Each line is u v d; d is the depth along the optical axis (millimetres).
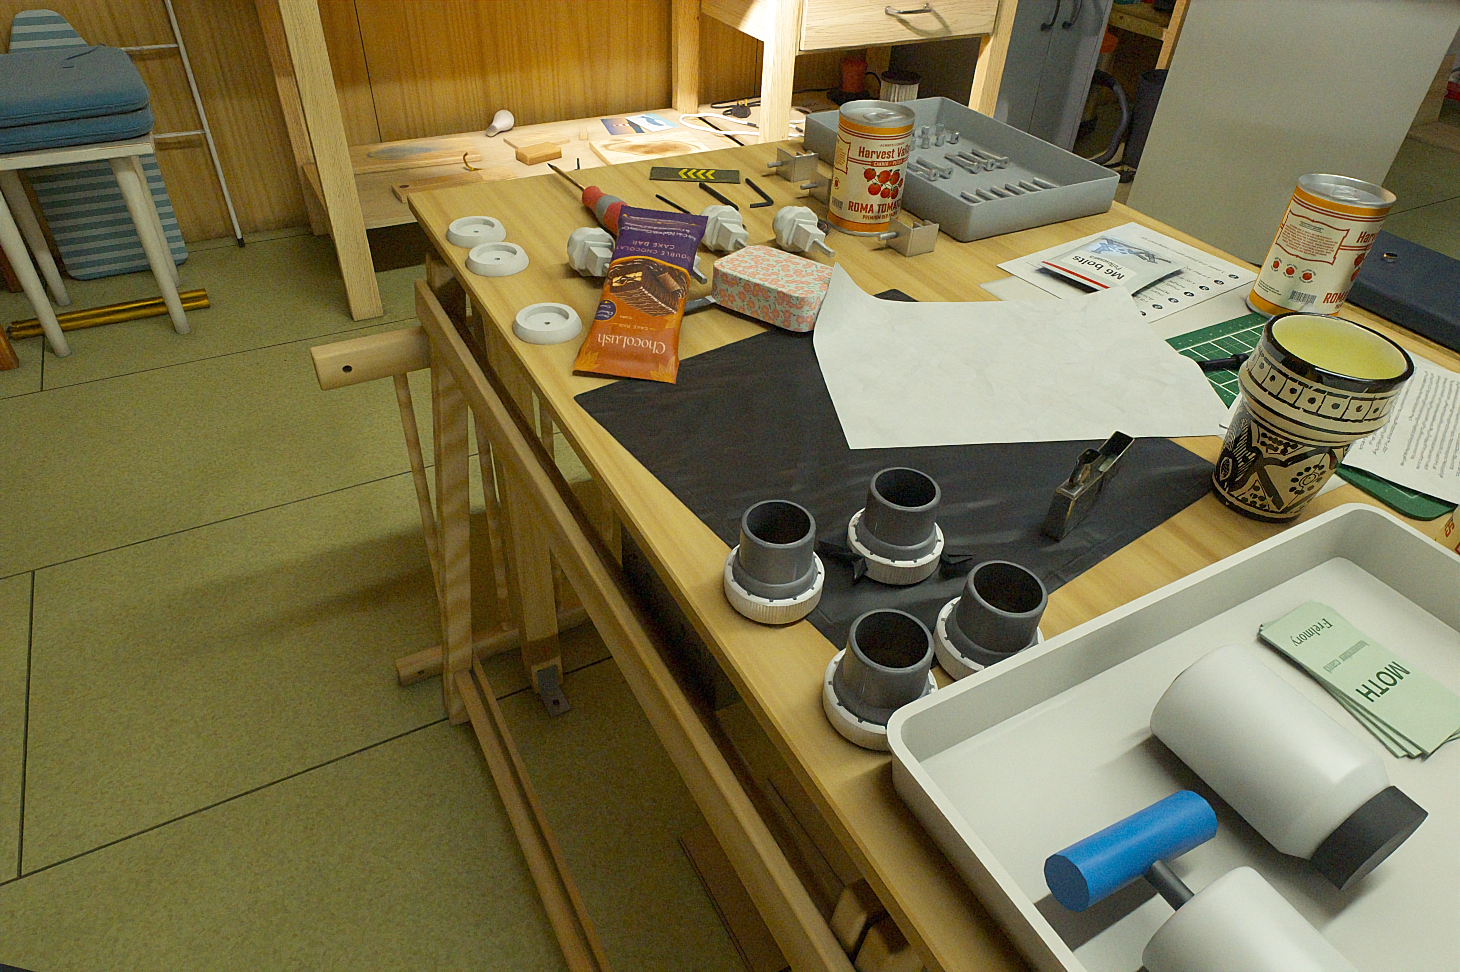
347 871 1147
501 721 1202
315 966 1058
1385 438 663
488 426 795
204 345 2100
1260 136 2128
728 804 497
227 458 1781
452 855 1169
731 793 499
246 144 2446
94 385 1956
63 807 1198
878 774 432
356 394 1971
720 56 2951
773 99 2419
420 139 2592
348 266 2130
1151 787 428
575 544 649
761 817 519
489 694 1235
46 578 1514
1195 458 640
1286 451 553
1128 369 727
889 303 798
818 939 440
